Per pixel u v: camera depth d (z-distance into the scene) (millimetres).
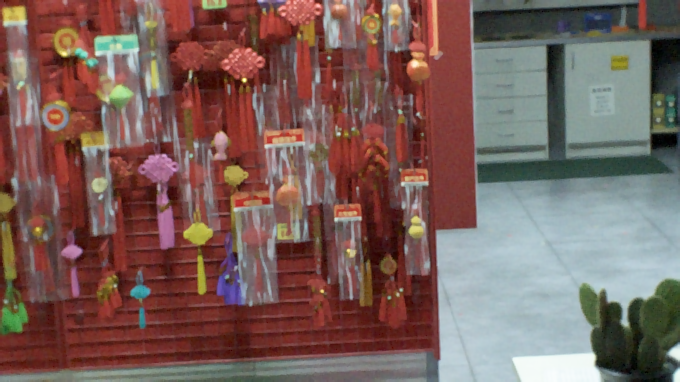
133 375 4593
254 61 4175
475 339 5625
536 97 9165
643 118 9208
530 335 5640
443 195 7349
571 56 9113
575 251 6897
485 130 9205
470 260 6828
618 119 9206
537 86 9150
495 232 7360
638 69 9139
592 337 2678
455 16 7153
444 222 7380
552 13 9557
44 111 4205
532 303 6072
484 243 7142
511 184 8531
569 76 9140
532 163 9119
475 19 9556
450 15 7151
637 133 9228
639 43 9103
